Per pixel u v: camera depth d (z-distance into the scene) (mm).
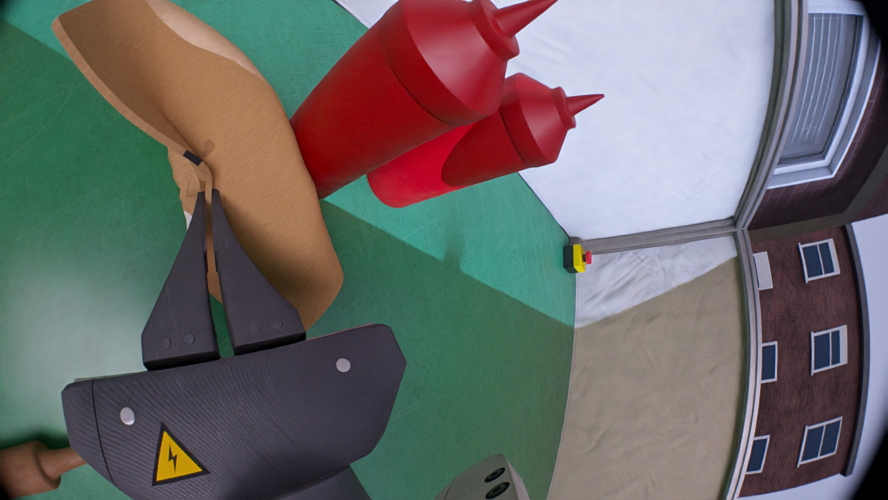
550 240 706
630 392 609
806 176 380
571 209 703
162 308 76
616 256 795
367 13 299
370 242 291
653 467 451
